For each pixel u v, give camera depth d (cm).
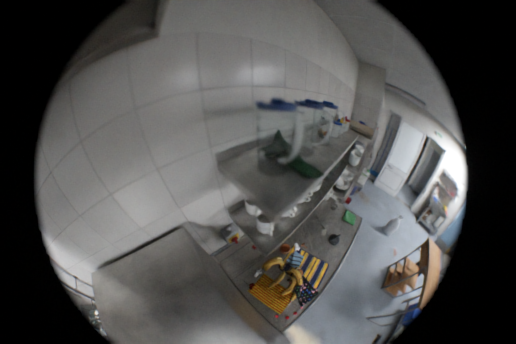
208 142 37.8
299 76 45.8
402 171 172.5
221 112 35.2
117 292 15.1
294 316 47.4
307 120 67.9
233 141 43.7
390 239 132.6
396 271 68.6
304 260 80.2
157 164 30.1
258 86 37.7
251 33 23.6
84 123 10.0
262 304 57.3
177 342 9.7
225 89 31.8
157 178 31.8
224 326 17.4
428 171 129.8
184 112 28.3
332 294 100.2
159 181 32.7
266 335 19.0
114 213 24.4
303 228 103.2
